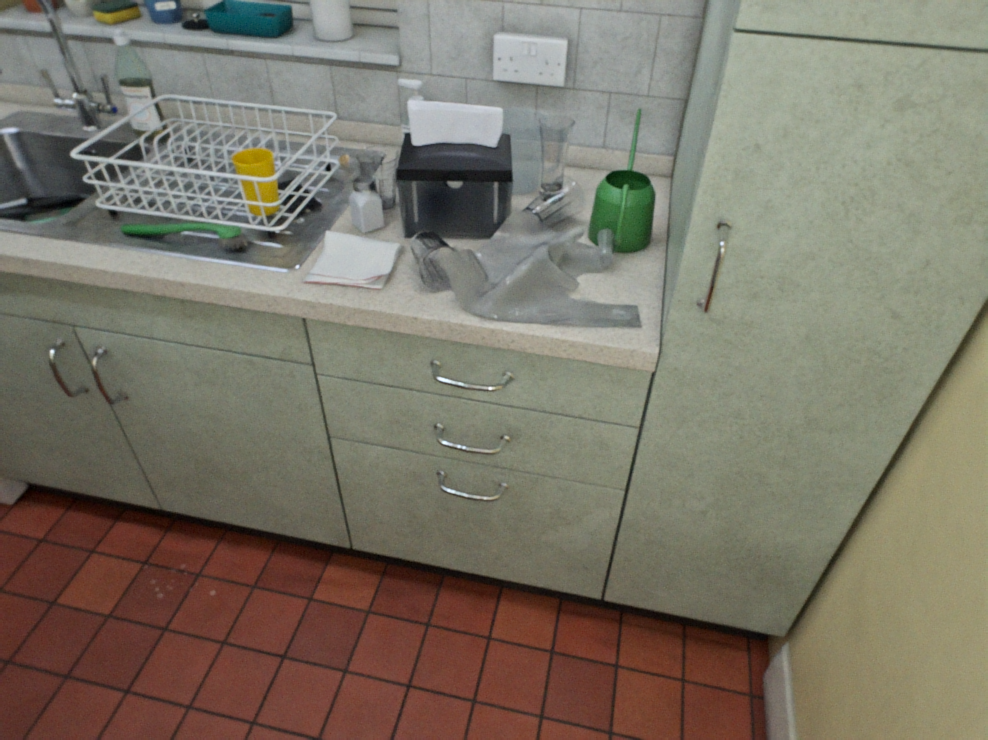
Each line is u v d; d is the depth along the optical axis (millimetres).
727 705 1558
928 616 957
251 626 1676
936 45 756
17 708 1523
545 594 1742
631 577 1495
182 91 1630
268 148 1570
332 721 1517
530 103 1473
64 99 1600
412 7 1398
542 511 1412
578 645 1656
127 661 1606
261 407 1389
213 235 1294
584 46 1376
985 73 750
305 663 1611
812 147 838
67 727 1496
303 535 1673
